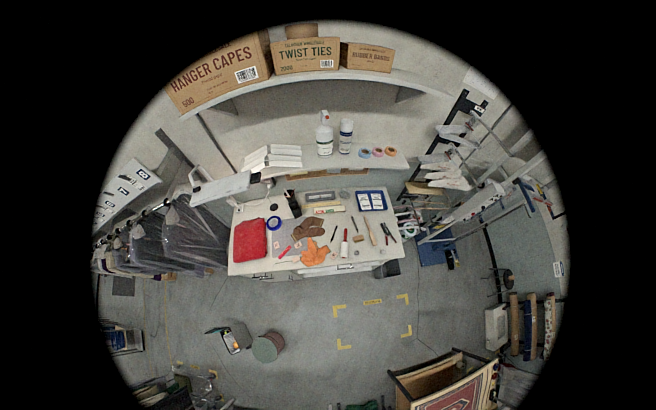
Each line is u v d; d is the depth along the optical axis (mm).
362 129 668
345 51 213
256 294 1877
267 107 476
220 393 1486
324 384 1601
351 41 219
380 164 713
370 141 753
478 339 1663
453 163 761
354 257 1046
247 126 547
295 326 1788
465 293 1857
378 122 617
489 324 1623
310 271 1509
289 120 574
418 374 1380
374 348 1718
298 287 1903
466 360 1593
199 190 516
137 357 1434
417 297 1864
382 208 1132
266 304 1849
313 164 708
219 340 1707
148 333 1619
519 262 1373
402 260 1983
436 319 1783
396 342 1729
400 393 1326
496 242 1833
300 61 220
